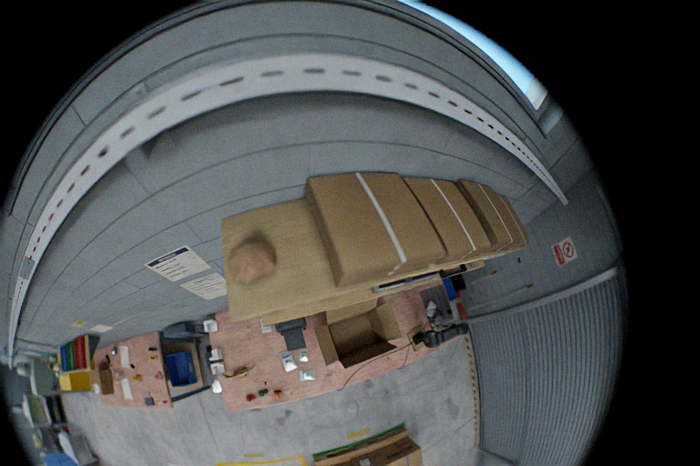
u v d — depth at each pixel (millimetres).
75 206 154
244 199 436
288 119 245
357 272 352
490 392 1692
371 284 428
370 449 1705
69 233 189
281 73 112
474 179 439
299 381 1218
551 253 657
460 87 107
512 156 245
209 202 400
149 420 1812
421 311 1333
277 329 1139
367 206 380
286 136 286
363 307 1107
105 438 1555
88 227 232
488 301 1761
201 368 2046
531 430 731
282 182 416
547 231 636
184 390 1968
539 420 662
